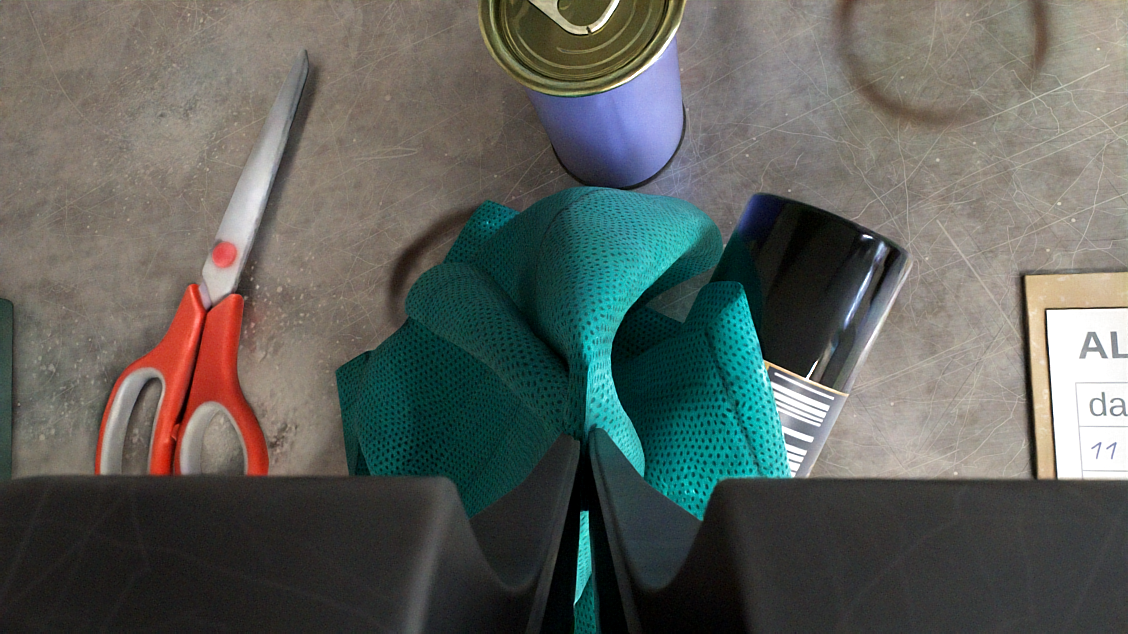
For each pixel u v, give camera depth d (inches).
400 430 11.18
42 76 14.90
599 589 4.29
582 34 9.04
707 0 12.50
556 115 9.98
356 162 13.33
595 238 7.12
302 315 13.10
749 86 12.17
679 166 12.21
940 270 11.24
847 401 11.24
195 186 13.89
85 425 13.64
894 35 11.84
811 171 11.80
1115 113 11.07
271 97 13.84
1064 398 10.55
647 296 11.88
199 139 14.01
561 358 6.95
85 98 14.63
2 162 14.79
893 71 11.77
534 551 3.04
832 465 11.15
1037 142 11.22
